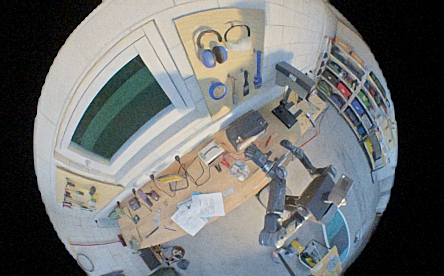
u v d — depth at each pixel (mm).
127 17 113
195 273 1171
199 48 363
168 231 868
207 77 563
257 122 929
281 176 440
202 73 525
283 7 242
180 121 812
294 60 852
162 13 185
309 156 1673
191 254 1388
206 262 1285
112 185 713
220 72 578
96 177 551
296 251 1030
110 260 477
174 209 954
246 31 394
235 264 1195
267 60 705
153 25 240
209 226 1584
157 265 1168
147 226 908
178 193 1010
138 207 978
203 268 1223
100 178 592
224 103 829
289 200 1027
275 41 550
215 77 591
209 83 605
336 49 828
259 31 412
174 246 1484
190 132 931
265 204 1365
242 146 996
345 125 1624
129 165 763
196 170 1067
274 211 351
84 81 199
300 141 1816
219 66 539
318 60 1121
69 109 193
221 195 932
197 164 1088
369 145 891
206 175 1033
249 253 1258
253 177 948
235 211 1619
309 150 1712
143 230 890
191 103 773
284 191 405
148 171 909
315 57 989
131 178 884
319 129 1798
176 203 975
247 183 939
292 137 1102
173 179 870
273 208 361
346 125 1614
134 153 777
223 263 1239
